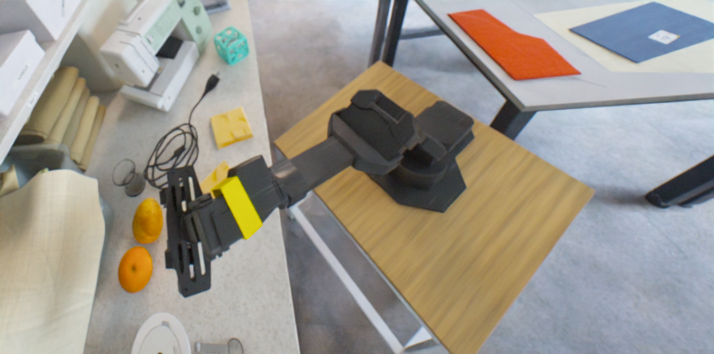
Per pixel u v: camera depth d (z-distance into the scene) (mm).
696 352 753
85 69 966
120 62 761
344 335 920
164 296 563
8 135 467
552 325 838
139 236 616
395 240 611
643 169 1043
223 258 586
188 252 419
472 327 501
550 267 922
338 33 1901
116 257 634
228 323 514
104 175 788
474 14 889
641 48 691
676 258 875
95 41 905
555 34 778
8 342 361
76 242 488
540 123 1230
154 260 612
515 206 606
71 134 763
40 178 500
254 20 2212
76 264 479
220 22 1175
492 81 766
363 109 467
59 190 495
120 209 709
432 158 609
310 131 834
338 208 678
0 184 543
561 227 566
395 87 873
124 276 554
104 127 913
